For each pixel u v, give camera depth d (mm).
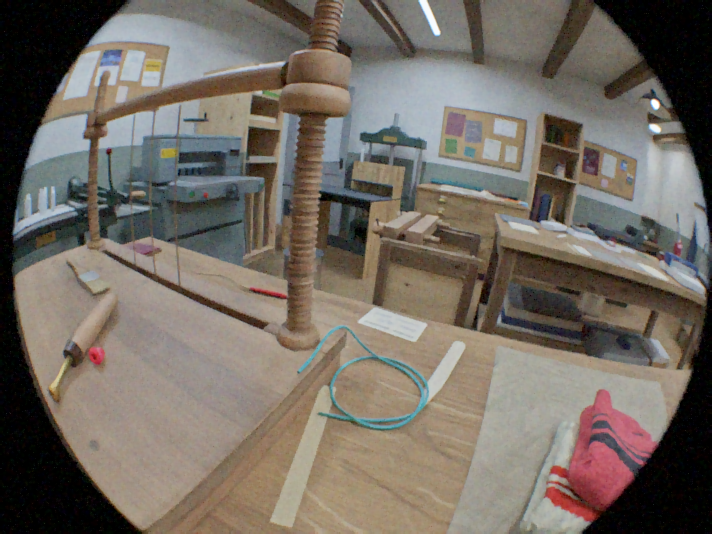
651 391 289
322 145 245
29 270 301
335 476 214
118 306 297
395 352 398
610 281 1235
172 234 1939
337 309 493
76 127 1482
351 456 236
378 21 2638
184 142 1897
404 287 1718
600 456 141
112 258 451
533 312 1763
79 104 1402
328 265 3304
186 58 2293
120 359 219
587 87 2927
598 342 1550
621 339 1494
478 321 1988
